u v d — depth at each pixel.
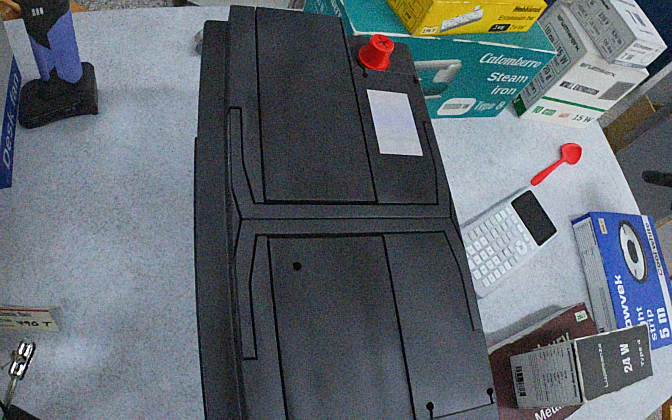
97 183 0.396
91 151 0.407
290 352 0.206
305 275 0.226
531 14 0.451
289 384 0.199
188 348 0.362
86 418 0.304
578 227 0.568
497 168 0.576
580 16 0.528
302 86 0.280
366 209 0.255
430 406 0.219
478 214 0.530
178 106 0.462
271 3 1.162
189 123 0.458
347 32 0.394
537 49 0.478
